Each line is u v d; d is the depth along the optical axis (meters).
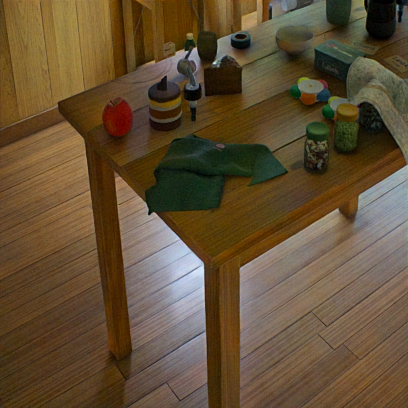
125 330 2.158
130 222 2.738
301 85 1.800
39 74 3.220
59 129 3.322
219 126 1.702
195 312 2.343
